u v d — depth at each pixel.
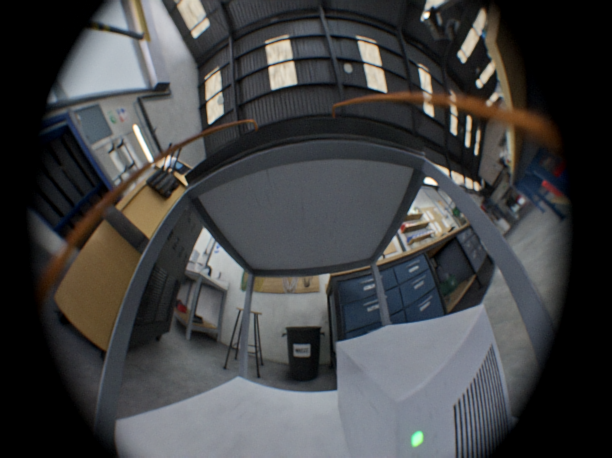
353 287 0.717
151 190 0.287
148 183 0.242
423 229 1.494
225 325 1.155
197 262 1.840
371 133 0.158
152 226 0.259
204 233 2.645
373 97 0.054
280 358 0.890
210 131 0.074
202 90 1.965
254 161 0.195
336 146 0.177
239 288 1.541
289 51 1.639
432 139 2.278
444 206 1.619
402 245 1.468
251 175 0.249
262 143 0.185
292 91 2.741
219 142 3.589
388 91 2.003
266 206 0.319
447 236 0.575
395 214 0.335
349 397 0.077
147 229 0.226
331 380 0.452
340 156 0.190
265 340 1.052
